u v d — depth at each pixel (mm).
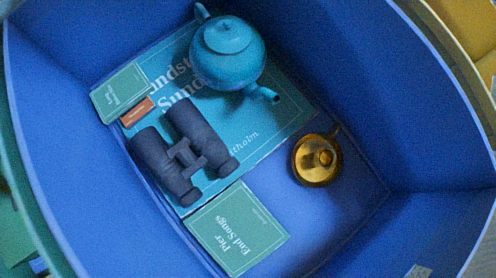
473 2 249
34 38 270
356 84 306
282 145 405
